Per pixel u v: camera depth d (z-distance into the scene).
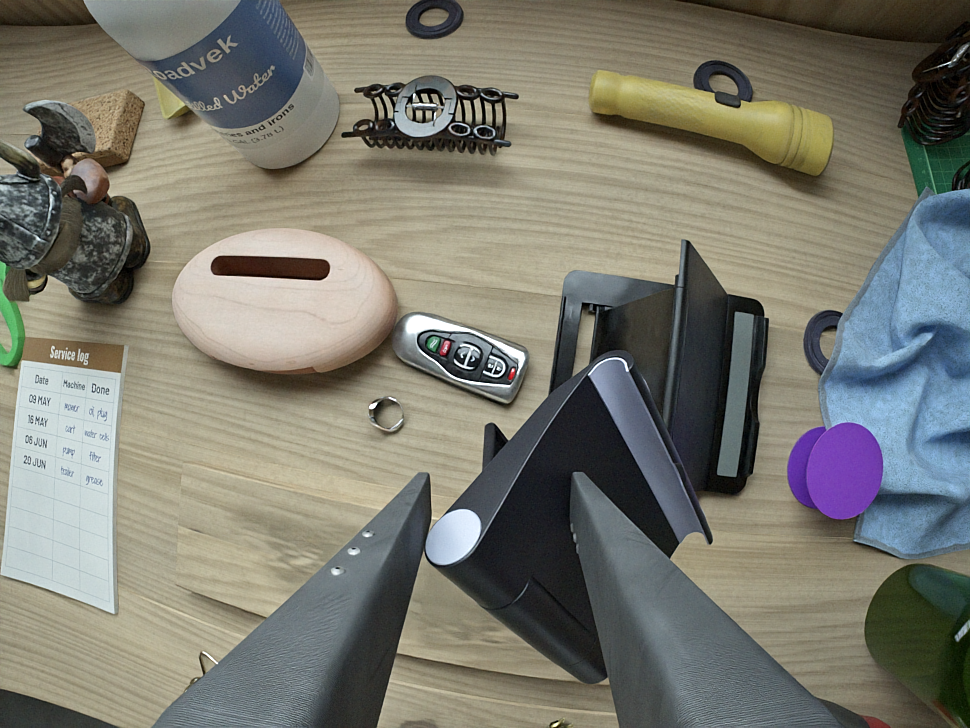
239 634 0.328
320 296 0.306
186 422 0.349
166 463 0.348
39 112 0.262
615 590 0.090
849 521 0.289
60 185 0.272
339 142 0.359
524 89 0.347
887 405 0.283
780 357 0.307
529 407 0.323
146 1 0.183
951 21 0.308
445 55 0.358
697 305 0.251
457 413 0.327
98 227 0.306
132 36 0.196
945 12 0.303
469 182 0.343
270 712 0.051
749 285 0.315
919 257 0.272
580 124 0.339
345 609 0.078
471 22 0.359
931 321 0.260
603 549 0.105
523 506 0.142
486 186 0.342
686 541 0.302
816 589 0.287
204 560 0.317
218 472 0.322
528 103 0.345
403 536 0.113
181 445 0.348
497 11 0.358
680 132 0.331
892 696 0.270
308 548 0.309
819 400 0.300
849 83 0.320
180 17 0.195
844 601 0.282
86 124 0.296
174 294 0.322
